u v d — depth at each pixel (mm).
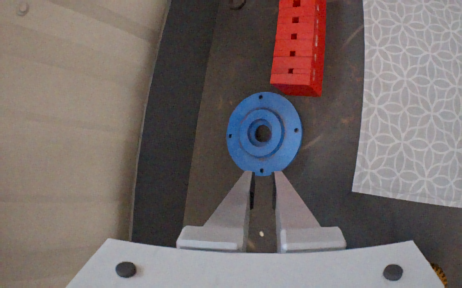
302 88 270
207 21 373
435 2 212
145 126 308
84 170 285
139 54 312
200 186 375
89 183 292
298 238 81
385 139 248
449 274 183
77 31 232
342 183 271
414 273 51
